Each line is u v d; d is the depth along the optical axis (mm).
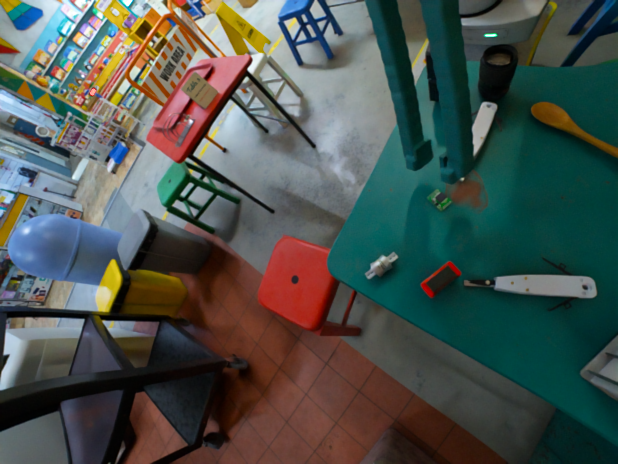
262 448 1093
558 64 946
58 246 1245
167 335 1427
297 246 850
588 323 255
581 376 243
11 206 3107
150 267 1402
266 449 1081
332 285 750
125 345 1495
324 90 1699
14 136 6193
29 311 872
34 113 4051
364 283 435
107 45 4925
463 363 831
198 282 1710
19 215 3220
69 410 947
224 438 1200
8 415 507
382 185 477
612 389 215
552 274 292
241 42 2353
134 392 785
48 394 560
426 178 437
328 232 1318
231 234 1690
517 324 298
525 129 366
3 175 4051
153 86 1446
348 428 948
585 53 904
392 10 243
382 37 267
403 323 994
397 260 419
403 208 442
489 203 368
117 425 733
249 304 1425
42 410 967
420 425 824
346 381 1026
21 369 1004
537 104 356
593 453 511
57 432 1321
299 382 1128
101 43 4821
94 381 662
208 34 3642
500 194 362
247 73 1024
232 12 2017
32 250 1152
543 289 280
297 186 1529
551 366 260
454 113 256
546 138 343
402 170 466
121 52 5021
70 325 2852
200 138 1019
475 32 680
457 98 242
